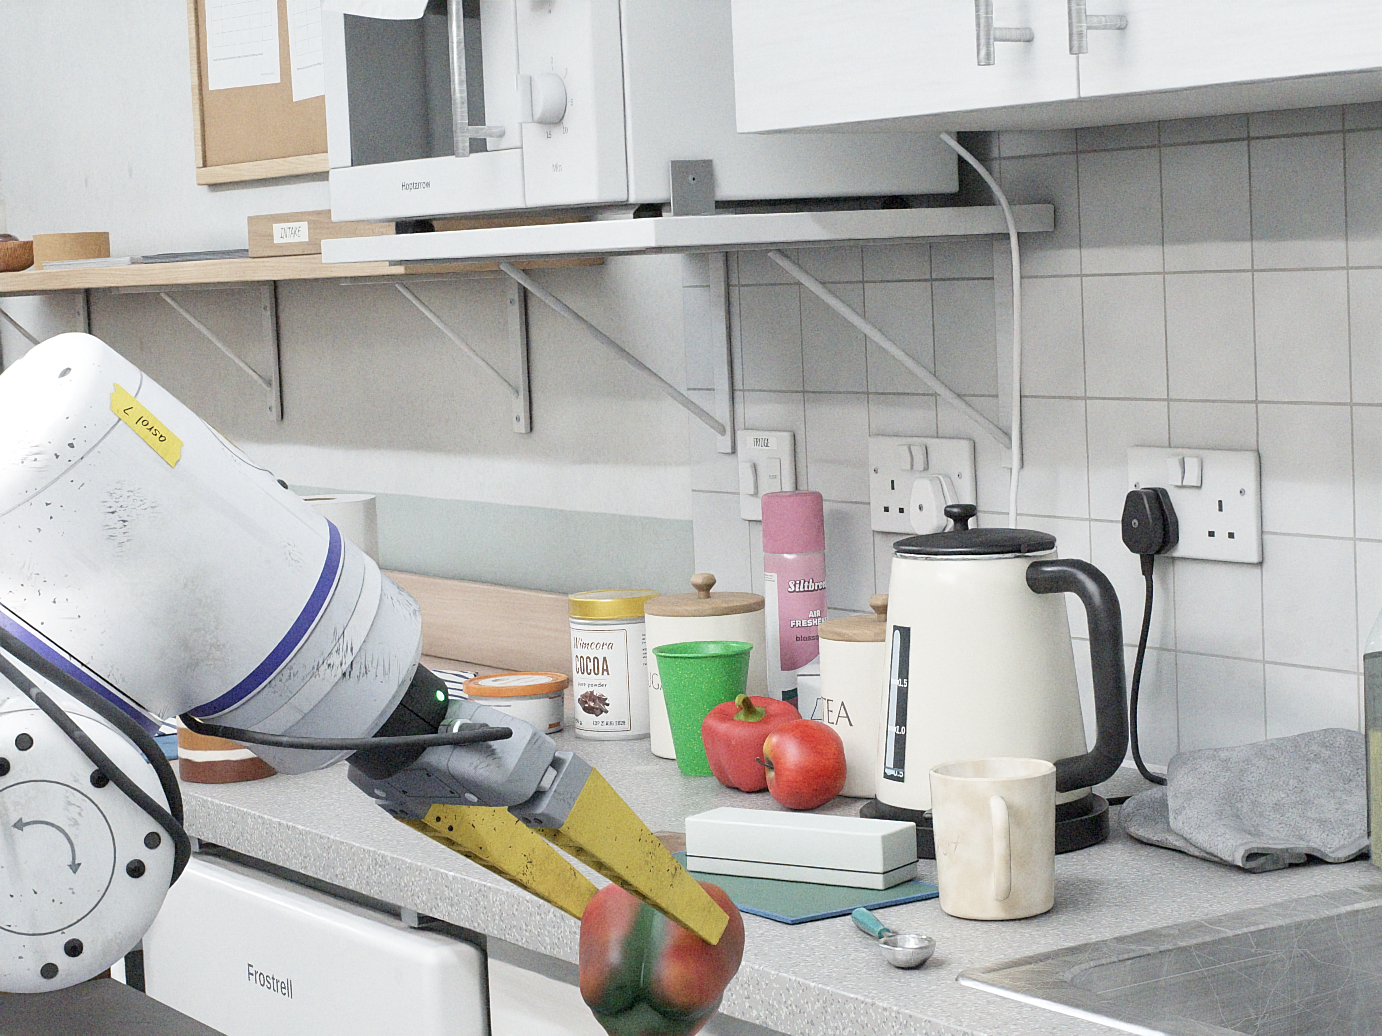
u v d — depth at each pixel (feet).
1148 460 7.886
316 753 4.114
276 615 3.998
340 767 8.661
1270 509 7.559
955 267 8.543
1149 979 5.967
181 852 3.483
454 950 7.250
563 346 10.449
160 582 3.917
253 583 3.977
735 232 7.598
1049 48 6.510
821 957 6.065
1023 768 6.497
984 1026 5.470
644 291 9.982
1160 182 7.799
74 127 14.015
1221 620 7.743
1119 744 6.865
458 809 4.501
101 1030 7.532
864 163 8.089
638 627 8.928
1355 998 6.271
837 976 5.900
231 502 3.971
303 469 12.260
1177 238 7.763
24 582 3.898
